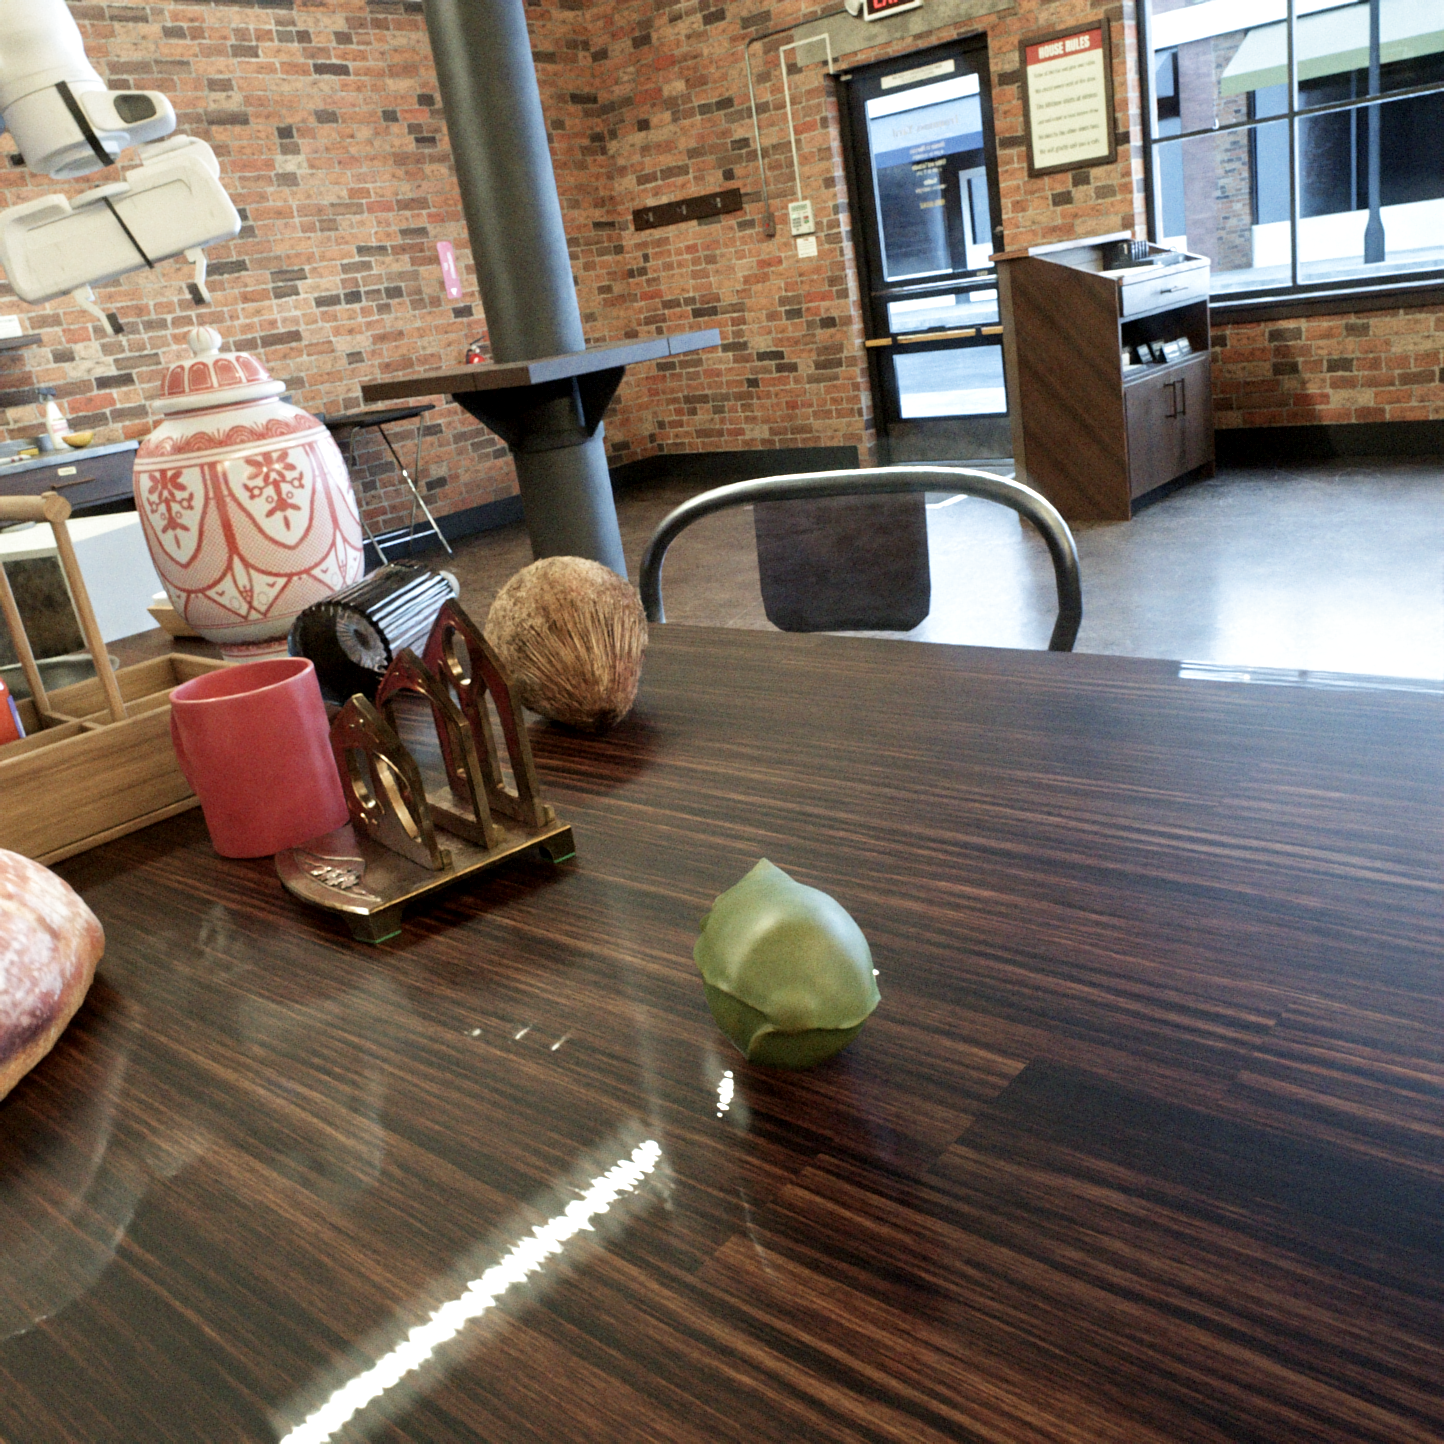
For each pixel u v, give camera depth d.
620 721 0.898
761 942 0.422
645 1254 0.398
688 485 8.247
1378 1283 0.347
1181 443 5.710
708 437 8.453
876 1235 0.391
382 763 0.669
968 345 7.194
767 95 7.321
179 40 6.150
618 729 0.882
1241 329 6.123
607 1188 0.430
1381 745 0.672
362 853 0.691
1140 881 0.573
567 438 3.339
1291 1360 0.328
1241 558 4.584
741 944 0.425
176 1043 0.565
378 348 7.110
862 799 0.706
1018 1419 0.323
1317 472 5.769
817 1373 0.346
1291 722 0.719
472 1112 0.483
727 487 1.422
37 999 0.553
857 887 0.608
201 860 0.768
